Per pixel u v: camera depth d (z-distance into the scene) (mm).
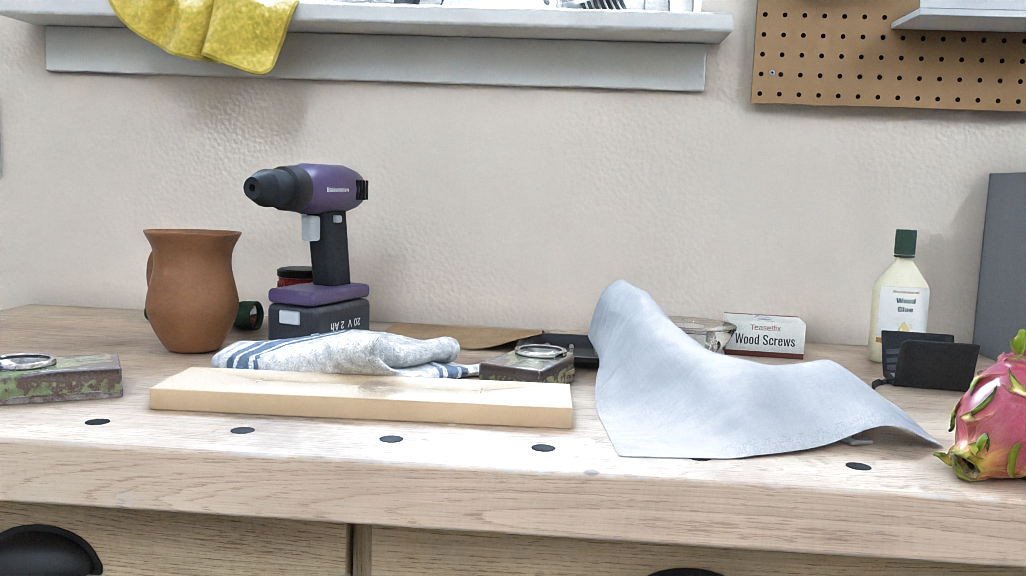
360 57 1215
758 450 686
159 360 951
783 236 1214
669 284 1233
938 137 1184
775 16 1158
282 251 1267
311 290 1038
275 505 653
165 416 738
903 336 1026
